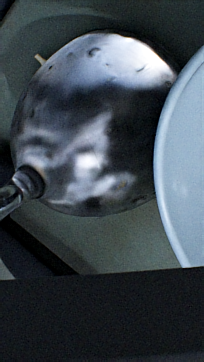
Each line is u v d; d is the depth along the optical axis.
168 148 0.253
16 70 0.357
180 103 0.246
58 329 0.076
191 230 0.267
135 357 0.069
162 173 0.253
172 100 0.239
